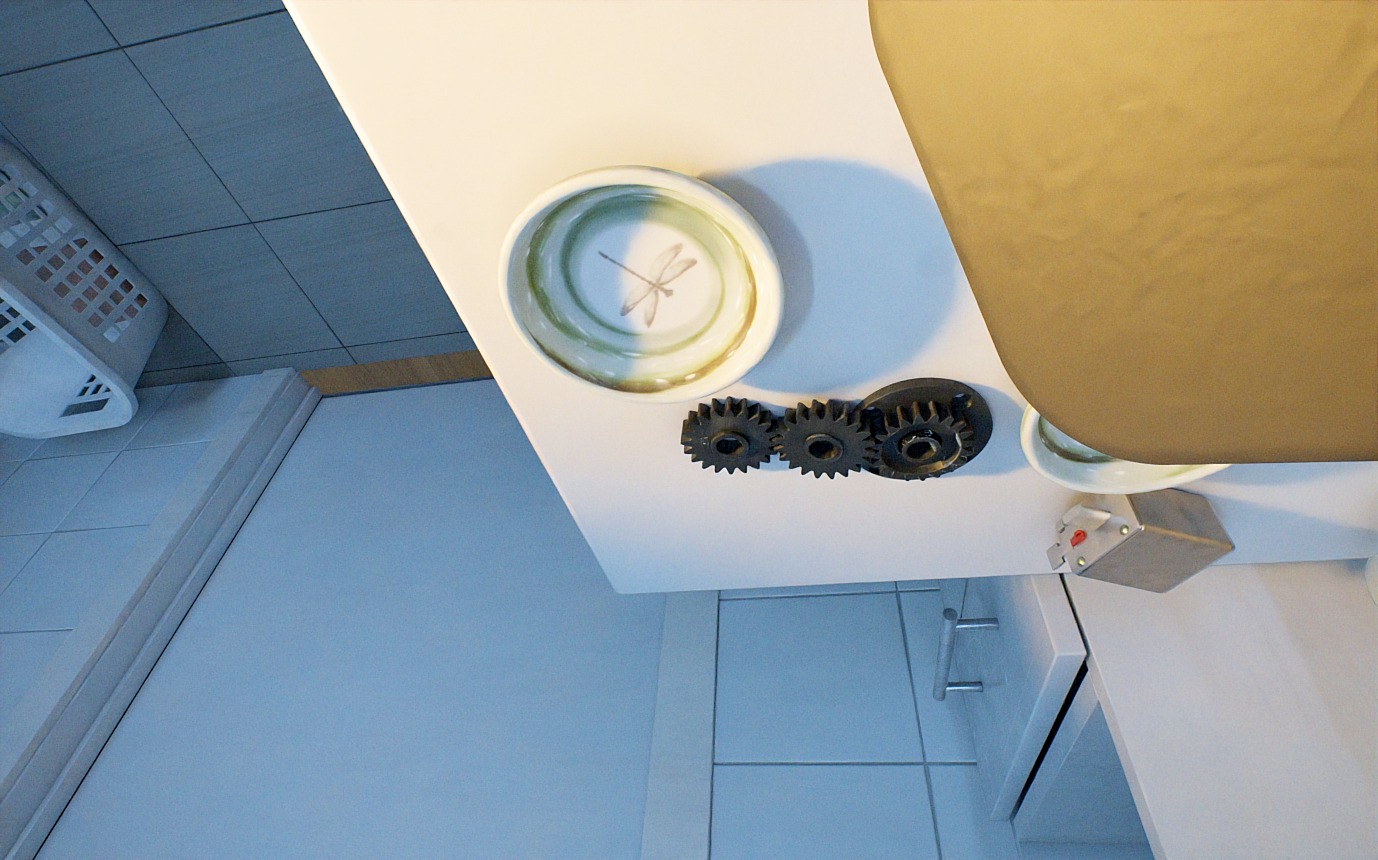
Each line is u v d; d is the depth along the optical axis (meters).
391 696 0.998
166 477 1.324
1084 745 0.454
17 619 1.137
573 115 0.206
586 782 0.861
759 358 0.241
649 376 0.261
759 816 0.720
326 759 0.950
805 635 0.848
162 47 1.022
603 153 0.214
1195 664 0.386
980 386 0.277
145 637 1.122
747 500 0.341
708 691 0.815
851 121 0.202
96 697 1.040
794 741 0.765
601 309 0.248
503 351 0.278
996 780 0.616
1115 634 0.405
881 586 0.873
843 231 0.229
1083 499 0.326
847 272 0.241
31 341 1.375
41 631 1.109
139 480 1.335
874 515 0.345
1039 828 0.606
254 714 1.022
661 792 0.748
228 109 1.086
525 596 1.073
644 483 0.336
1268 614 0.397
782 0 0.180
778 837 0.703
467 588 1.106
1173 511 0.303
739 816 0.723
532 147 0.214
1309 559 0.351
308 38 0.195
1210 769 0.350
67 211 1.212
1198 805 0.341
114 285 1.267
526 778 0.878
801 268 0.241
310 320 1.400
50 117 1.113
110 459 1.403
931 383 0.272
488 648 1.021
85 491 1.344
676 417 0.300
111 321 1.243
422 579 1.137
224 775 0.963
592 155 0.215
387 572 1.162
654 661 0.955
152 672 1.113
